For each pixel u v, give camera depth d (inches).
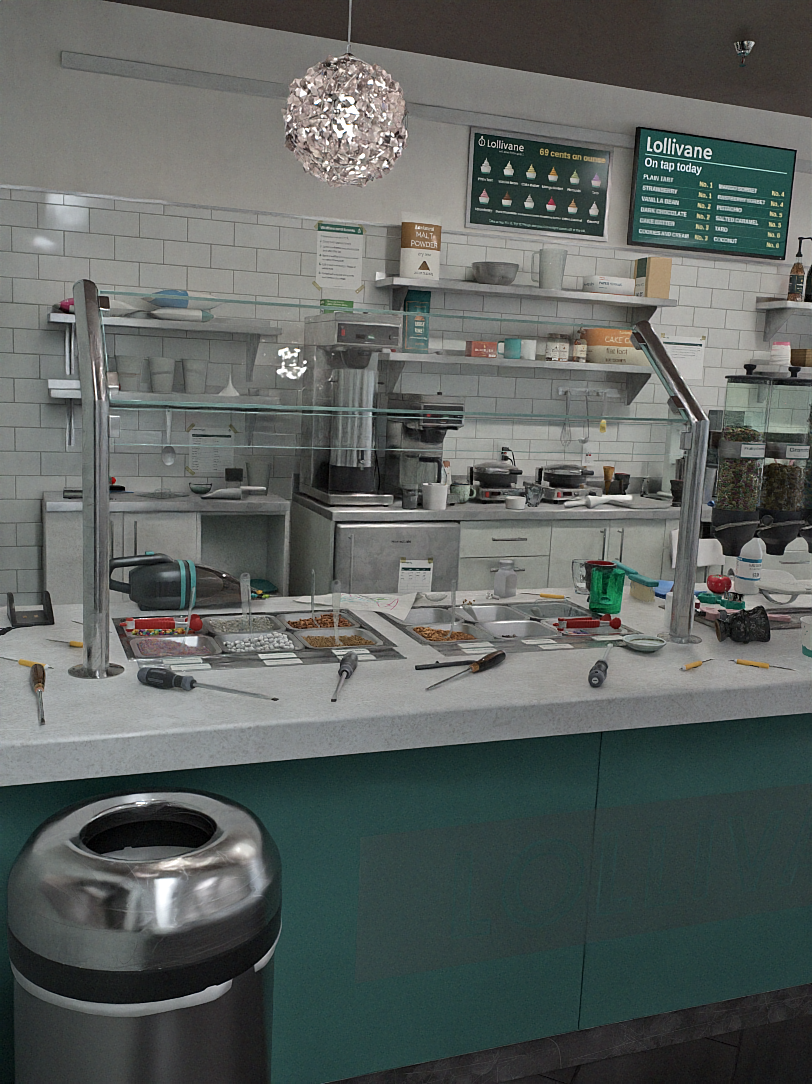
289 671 79.40
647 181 201.74
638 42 172.97
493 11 161.51
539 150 195.04
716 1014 93.04
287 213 180.85
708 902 89.47
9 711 67.59
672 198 204.31
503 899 81.90
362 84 80.80
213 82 171.74
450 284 183.43
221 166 175.65
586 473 187.02
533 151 194.65
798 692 83.39
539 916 83.41
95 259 171.02
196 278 177.17
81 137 167.29
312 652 84.87
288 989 76.49
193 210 175.14
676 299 211.25
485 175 192.10
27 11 161.64
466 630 97.07
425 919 79.66
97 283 171.77
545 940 84.02
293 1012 76.96
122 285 173.20
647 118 202.23
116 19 166.23
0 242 165.59
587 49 177.74
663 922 88.07
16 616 91.11
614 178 201.89
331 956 77.30
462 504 182.61
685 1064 89.21
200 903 55.14
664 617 100.57
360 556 167.48
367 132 89.00
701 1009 92.30
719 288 214.48
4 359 168.68
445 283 183.06
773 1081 87.60
